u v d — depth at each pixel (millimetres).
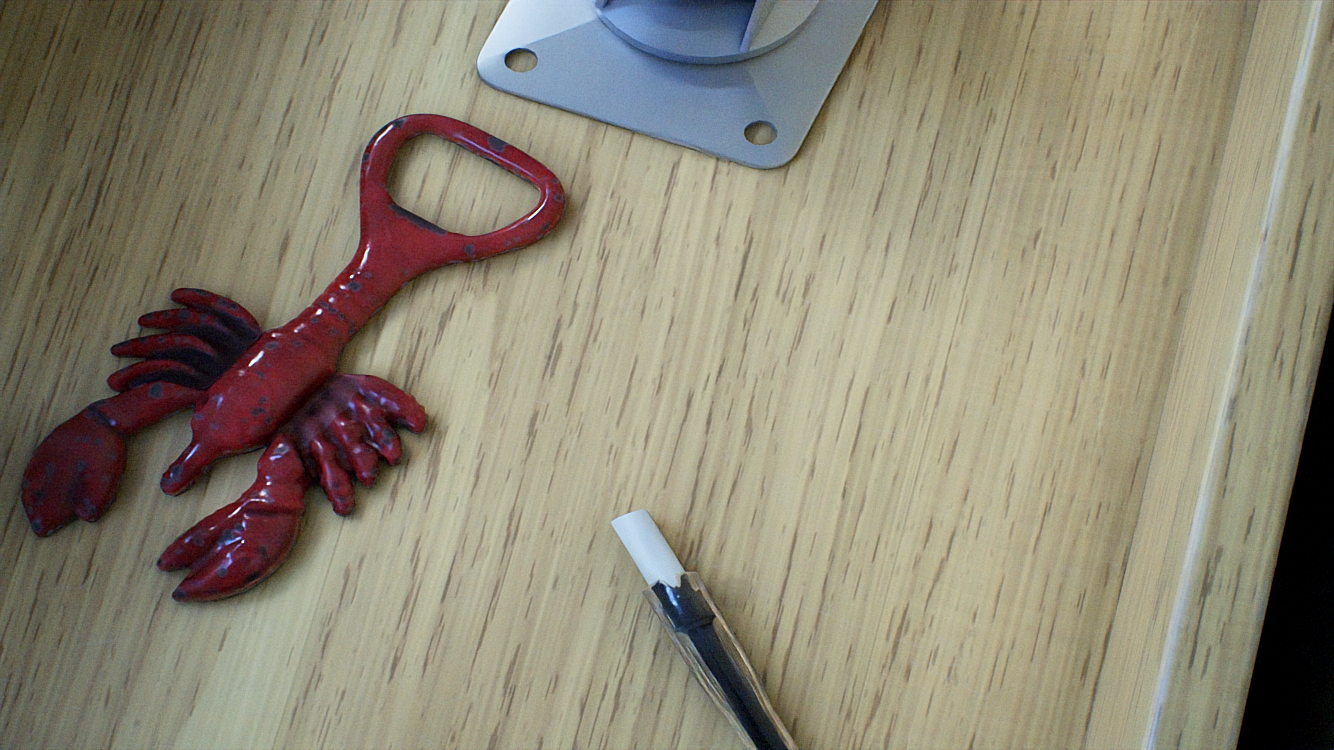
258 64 814
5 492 780
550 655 771
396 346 793
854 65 817
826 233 804
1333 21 716
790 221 805
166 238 800
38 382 788
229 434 774
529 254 801
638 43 807
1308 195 704
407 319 795
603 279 799
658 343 794
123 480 781
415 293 797
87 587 773
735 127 809
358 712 766
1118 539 782
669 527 781
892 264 802
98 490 772
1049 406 792
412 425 781
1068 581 779
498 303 797
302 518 779
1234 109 812
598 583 776
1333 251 700
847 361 794
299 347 781
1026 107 815
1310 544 806
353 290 788
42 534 772
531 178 801
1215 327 732
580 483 783
